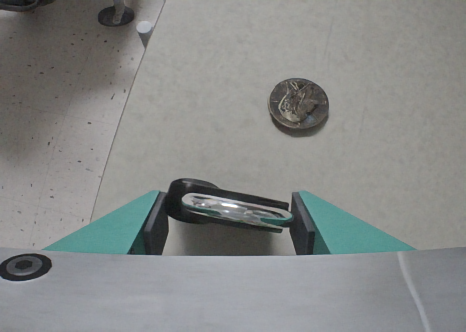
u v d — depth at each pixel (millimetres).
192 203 106
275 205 132
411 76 193
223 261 57
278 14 192
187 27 188
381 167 187
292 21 192
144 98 183
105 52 1111
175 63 186
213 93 185
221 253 177
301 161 184
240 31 190
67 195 1058
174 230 177
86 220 1054
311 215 115
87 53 1107
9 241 1030
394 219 184
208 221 130
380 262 56
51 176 1061
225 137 183
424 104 192
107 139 1083
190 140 182
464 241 186
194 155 182
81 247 92
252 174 182
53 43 1104
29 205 1047
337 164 185
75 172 1067
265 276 53
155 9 1136
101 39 1114
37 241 1037
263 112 186
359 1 197
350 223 109
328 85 190
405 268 54
